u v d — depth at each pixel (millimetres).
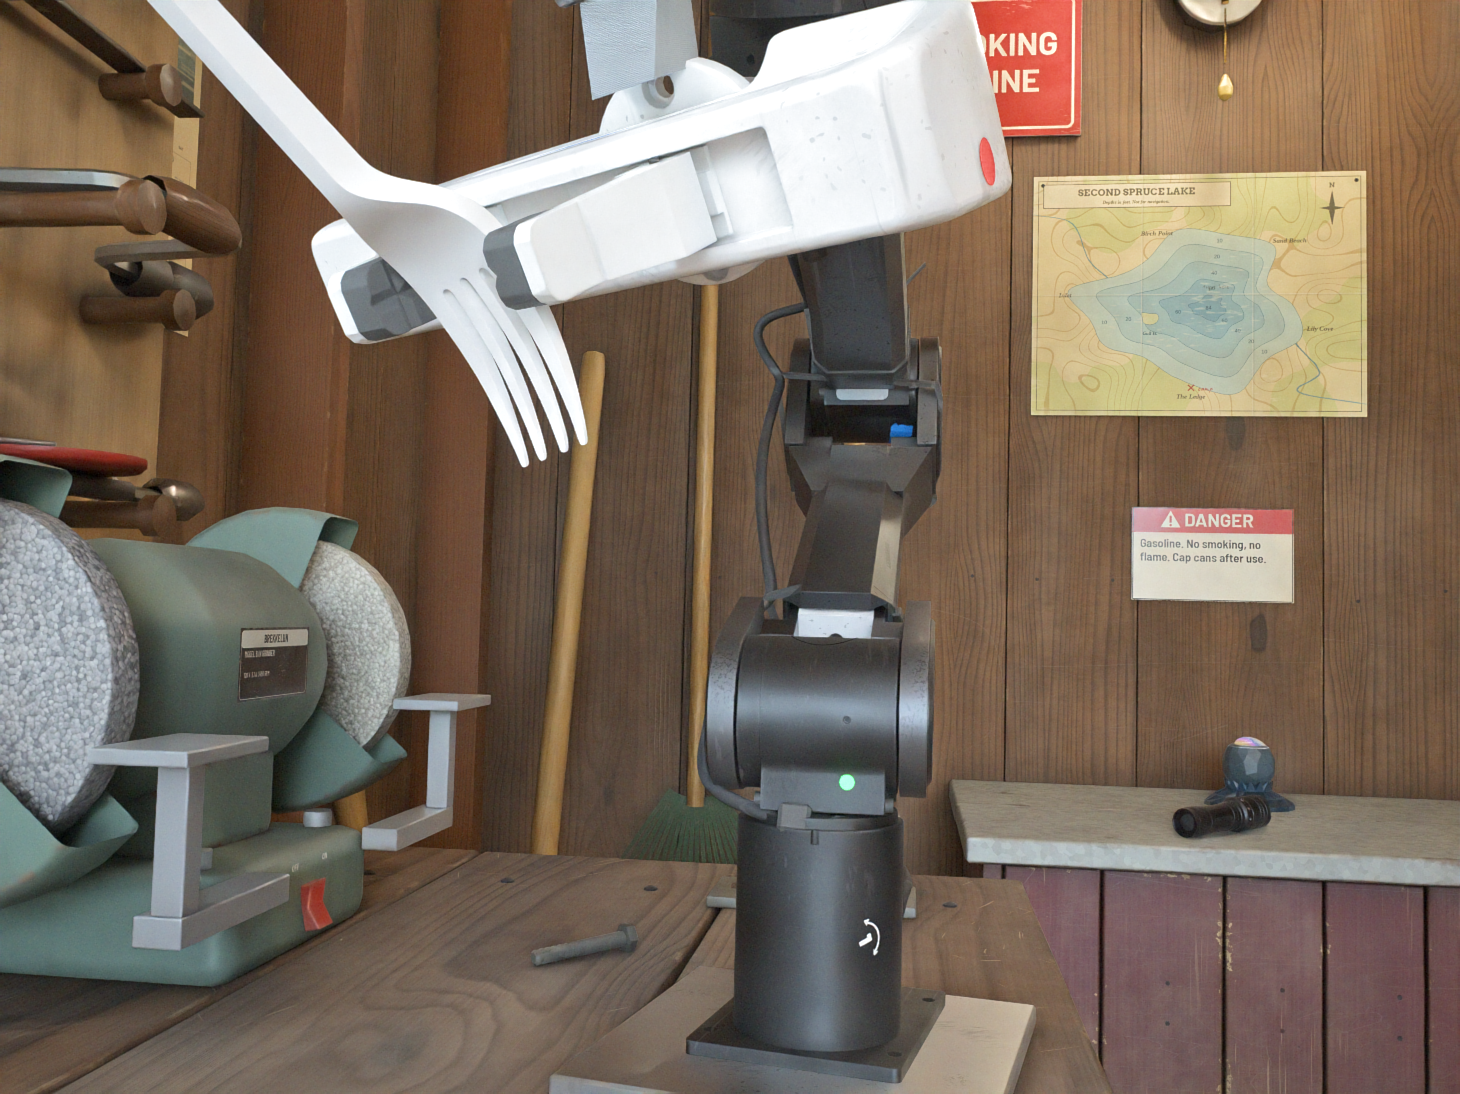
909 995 532
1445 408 1633
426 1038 504
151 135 950
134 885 561
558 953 614
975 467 1706
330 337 1283
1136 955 1239
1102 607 1673
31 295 823
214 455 1236
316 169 272
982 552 1698
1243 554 1651
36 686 491
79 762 487
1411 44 1666
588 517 1689
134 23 927
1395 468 1636
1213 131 1693
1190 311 1680
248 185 1291
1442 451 1630
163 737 504
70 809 491
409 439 1718
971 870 1464
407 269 299
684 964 641
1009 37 1726
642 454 1766
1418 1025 1203
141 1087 446
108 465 736
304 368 1284
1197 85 1699
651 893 773
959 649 1694
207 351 1221
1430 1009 1203
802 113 272
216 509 1242
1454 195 1648
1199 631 1655
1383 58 1670
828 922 464
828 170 274
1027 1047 505
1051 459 1693
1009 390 1719
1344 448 1646
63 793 487
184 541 1188
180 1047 487
